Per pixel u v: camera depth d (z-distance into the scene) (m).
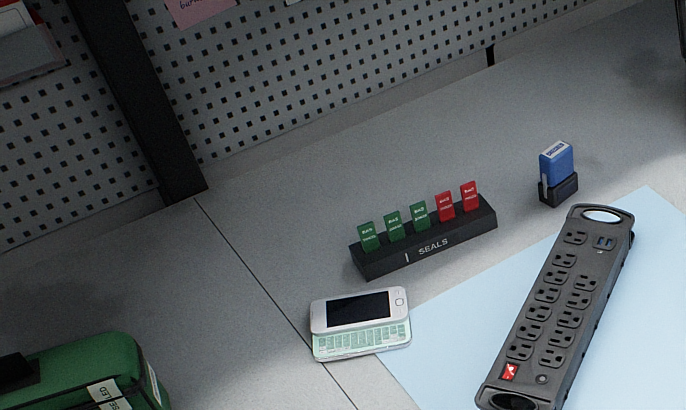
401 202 1.178
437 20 1.319
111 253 1.130
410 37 1.308
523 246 1.120
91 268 1.114
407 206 1.173
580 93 1.322
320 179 1.212
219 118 1.203
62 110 1.075
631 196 1.170
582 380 0.980
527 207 1.166
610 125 1.272
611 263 1.038
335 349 1.007
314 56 1.233
